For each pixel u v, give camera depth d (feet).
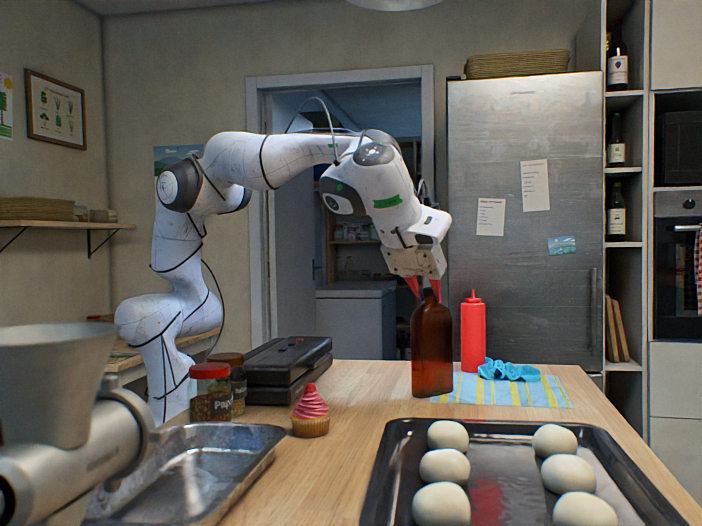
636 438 3.041
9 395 1.506
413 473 2.615
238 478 2.269
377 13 10.307
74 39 10.491
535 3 9.821
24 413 1.522
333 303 14.281
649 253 7.883
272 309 11.315
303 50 10.577
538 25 9.826
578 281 7.750
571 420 3.341
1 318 8.807
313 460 2.793
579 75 7.646
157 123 11.154
